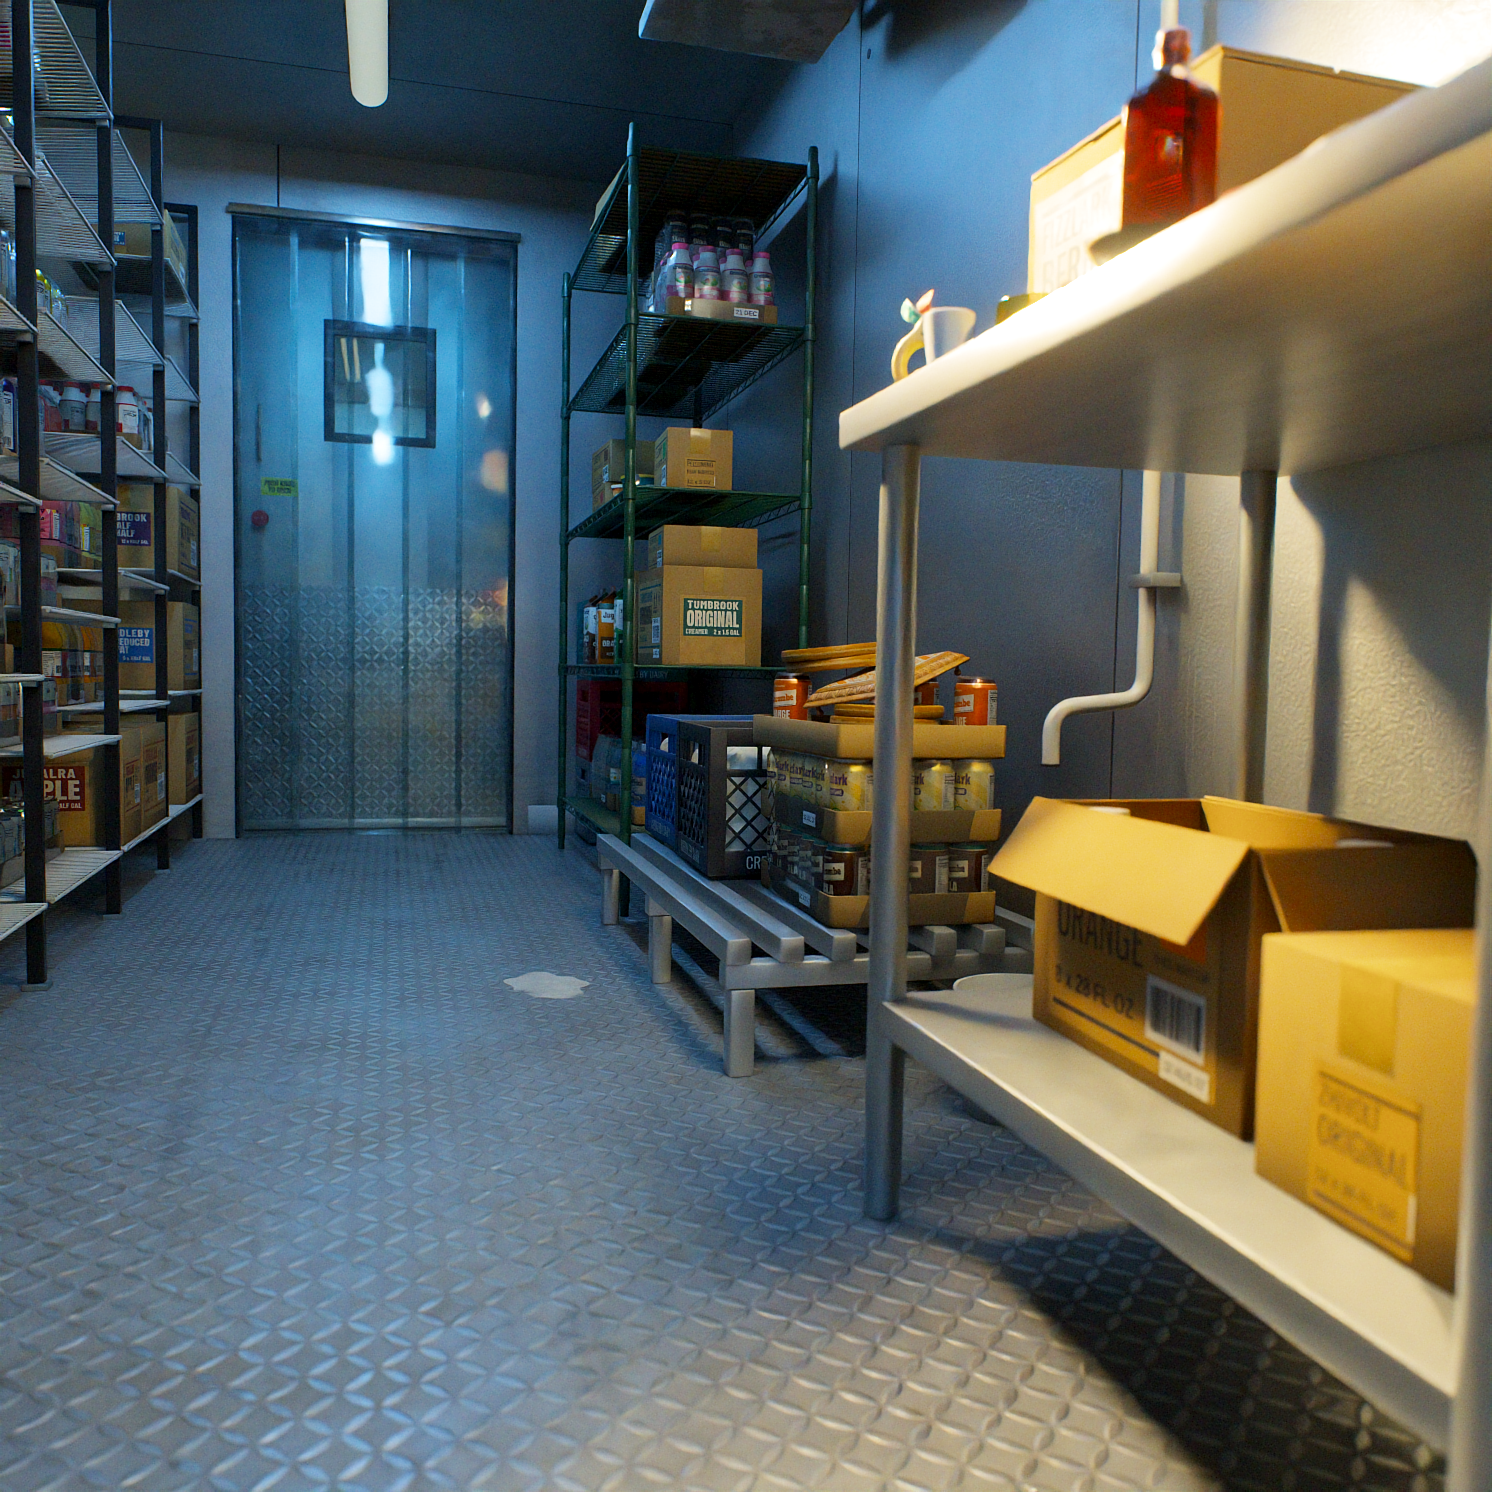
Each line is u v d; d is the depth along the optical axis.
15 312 2.097
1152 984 1.105
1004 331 1.020
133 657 3.837
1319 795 1.491
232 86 3.850
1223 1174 0.919
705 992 2.391
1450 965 0.822
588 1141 1.625
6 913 2.195
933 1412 1.042
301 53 3.634
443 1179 1.496
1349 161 0.654
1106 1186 0.949
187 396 4.104
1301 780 1.521
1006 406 1.156
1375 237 0.701
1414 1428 0.664
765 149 3.698
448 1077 1.868
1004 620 2.256
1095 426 1.240
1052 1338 1.162
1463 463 1.292
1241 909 0.984
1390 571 1.386
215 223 4.238
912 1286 1.256
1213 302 0.827
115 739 2.865
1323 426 1.219
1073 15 2.031
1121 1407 1.054
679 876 2.540
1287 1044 0.883
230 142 4.235
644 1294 1.230
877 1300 1.226
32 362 2.248
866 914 1.964
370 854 4.056
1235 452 1.366
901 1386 1.079
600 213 3.485
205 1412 1.023
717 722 2.687
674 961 2.642
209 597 4.306
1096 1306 1.223
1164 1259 1.325
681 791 2.639
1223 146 1.083
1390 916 0.960
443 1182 1.487
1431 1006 0.755
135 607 3.831
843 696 2.094
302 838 4.398
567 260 4.545
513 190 4.482
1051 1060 1.185
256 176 4.262
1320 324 0.873
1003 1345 1.148
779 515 3.371
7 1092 1.768
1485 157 0.592
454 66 3.695
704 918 2.020
